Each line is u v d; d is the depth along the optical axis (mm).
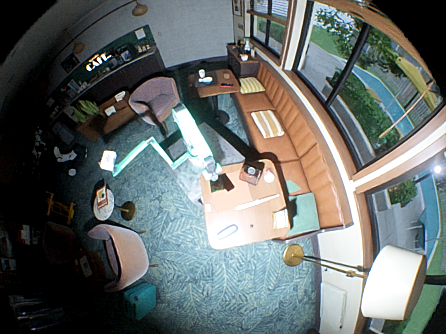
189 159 1227
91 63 1627
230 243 987
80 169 2343
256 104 1631
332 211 976
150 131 2265
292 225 1139
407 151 230
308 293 1373
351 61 380
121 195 2015
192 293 1565
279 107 1451
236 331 1353
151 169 2056
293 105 1196
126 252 1117
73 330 811
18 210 2625
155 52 1921
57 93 1703
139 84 2540
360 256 705
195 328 1416
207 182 1116
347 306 705
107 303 1578
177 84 2578
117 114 1911
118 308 1550
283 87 1238
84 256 1379
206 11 1285
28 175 1624
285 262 1523
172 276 1645
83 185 2208
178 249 1728
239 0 829
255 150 1649
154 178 2011
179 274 1645
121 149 2259
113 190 2060
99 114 1733
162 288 1611
